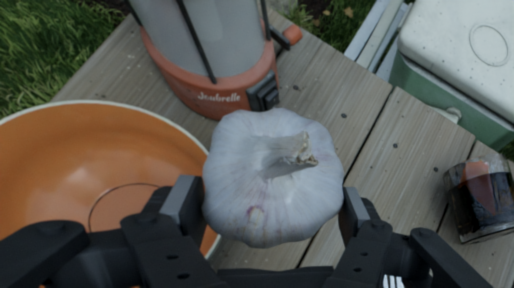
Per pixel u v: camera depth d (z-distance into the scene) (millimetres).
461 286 111
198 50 260
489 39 596
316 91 400
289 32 354
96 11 962
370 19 902
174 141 300
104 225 303
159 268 79
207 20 244
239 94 319
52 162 279
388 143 424
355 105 415
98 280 95
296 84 392
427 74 593
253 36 288
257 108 345
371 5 1312
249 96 323
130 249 92
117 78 329
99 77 324
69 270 90
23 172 266
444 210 441
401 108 438
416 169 433
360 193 402
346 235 152
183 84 300
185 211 112
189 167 319
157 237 95
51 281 90
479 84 578
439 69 568
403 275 139
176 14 235
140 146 306
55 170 282
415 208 425
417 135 441
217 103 323
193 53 270
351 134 408
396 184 420
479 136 697
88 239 93
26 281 75
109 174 305
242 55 290
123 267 98
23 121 249
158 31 254
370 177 409
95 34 960
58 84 896
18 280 73
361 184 404
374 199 407
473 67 574
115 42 333
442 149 452
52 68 921
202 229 136
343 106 409
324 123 398
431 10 559
